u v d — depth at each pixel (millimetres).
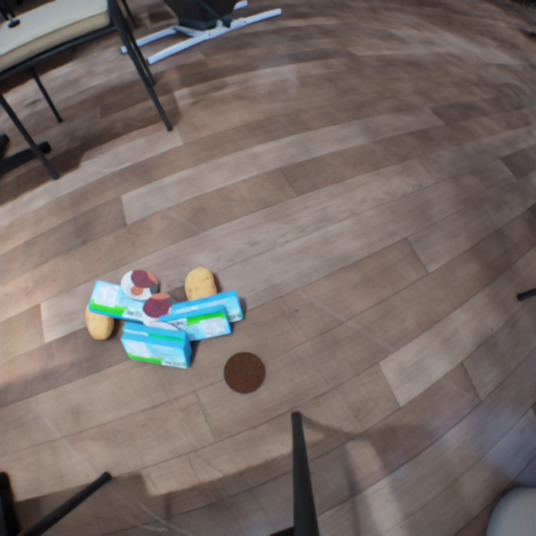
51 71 1177
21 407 495
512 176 845
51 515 258
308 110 930
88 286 636
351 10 1530
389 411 526
